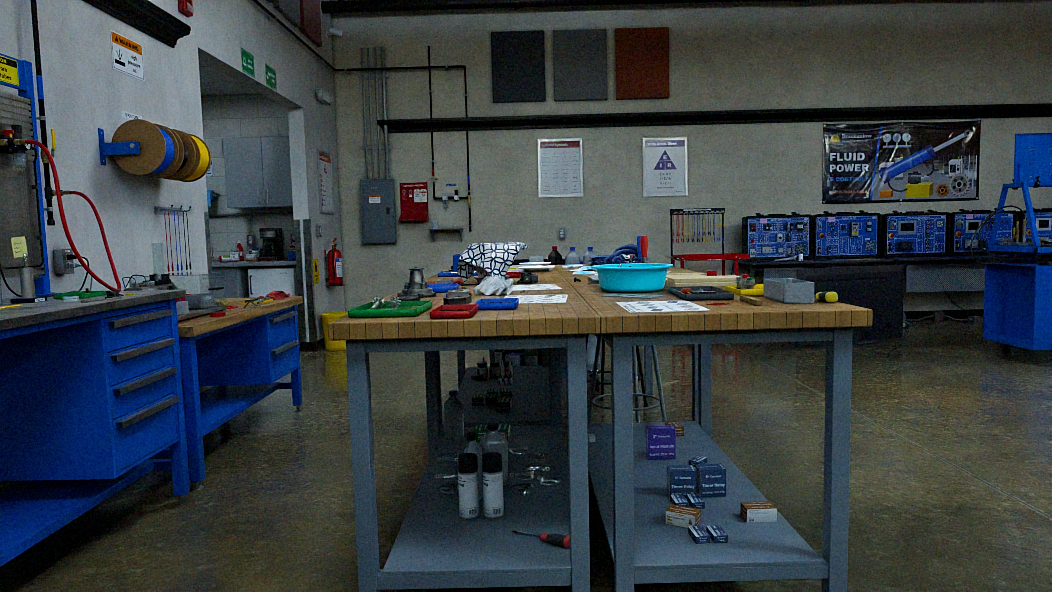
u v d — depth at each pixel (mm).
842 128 7905
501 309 1996
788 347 6462
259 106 7419
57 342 2419
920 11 7788
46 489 2630
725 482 2344
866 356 5910
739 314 1775
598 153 7945
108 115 3532
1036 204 7981
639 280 2408
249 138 7123
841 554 1869
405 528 2161
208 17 4708
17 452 2456
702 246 8038
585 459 1847
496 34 7780
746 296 2032
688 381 5130
